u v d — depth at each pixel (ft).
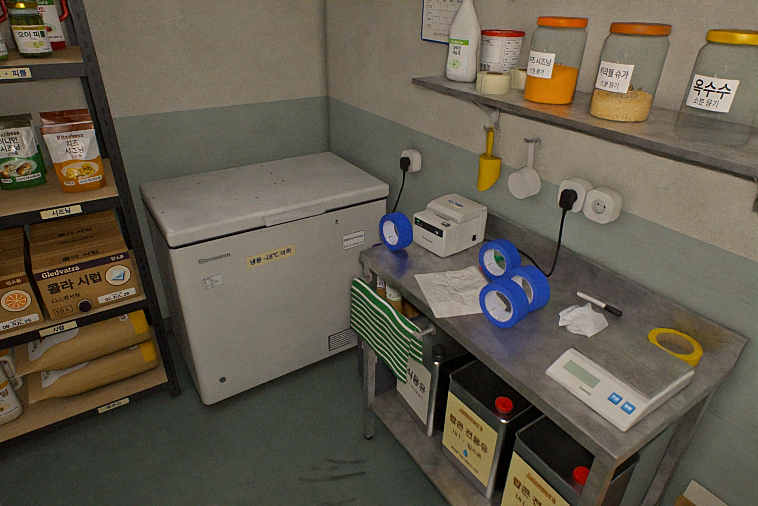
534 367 3.488
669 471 4.077
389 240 5.011
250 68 6.962
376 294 4.518
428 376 5.120
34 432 5.894
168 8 6.096
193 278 5.605
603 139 3.968
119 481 5.656
